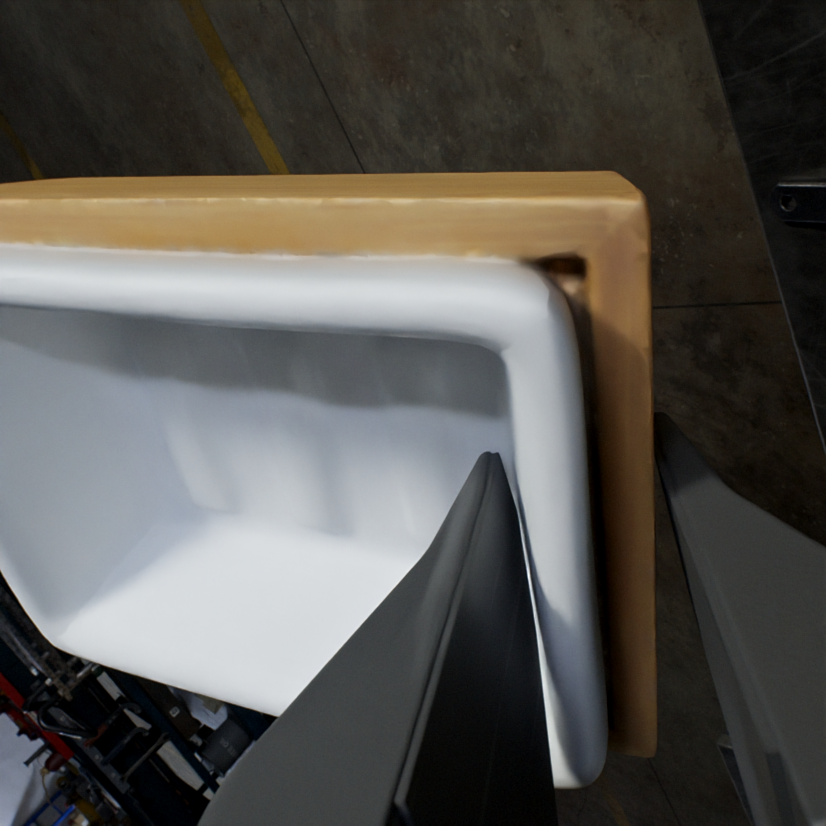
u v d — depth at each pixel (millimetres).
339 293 100
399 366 134
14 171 3045
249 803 81
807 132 346
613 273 100
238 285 106
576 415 99
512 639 120
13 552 167
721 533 97
